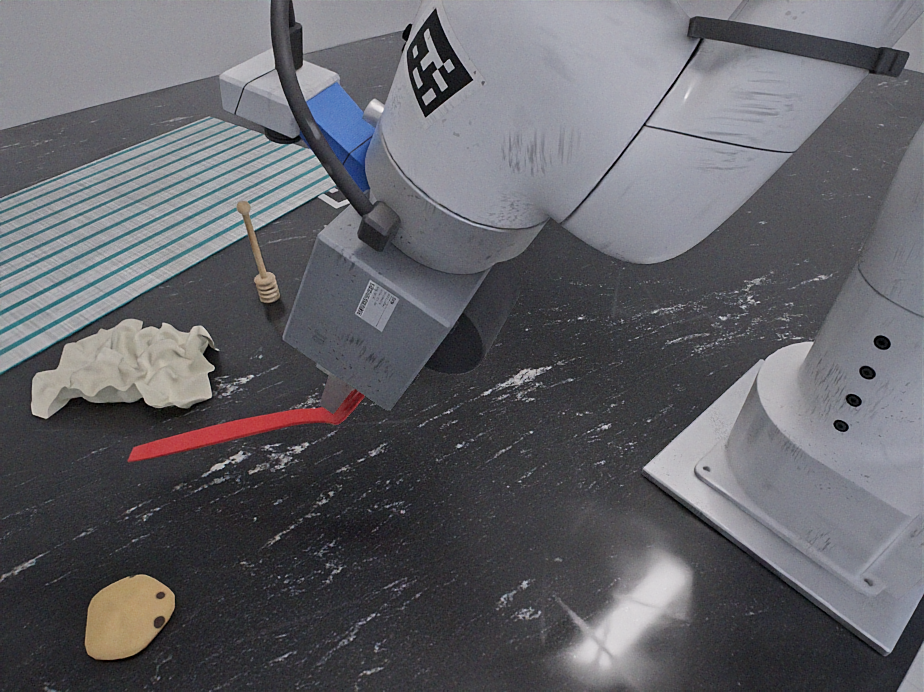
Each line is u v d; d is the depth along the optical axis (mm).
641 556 385
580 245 664
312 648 345
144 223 714
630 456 445
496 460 444
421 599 366
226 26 1105
